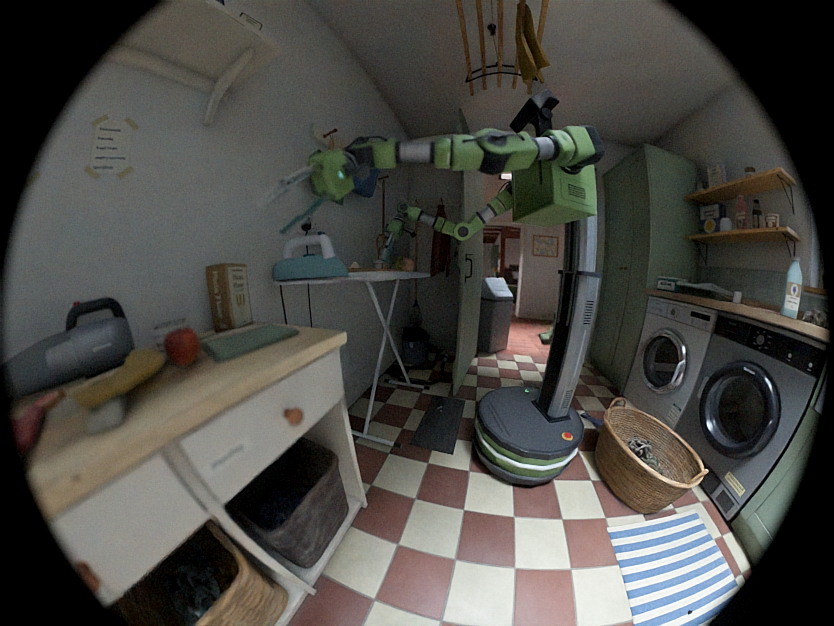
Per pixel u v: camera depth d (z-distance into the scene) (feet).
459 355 4.552
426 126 5.317
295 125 2.016
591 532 1.428
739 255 1.321
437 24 1.677
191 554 0.735
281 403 1.012
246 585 0.579
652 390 2.852
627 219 3.749
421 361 6.557
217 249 1.583
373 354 5.353
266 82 1.325
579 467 2.440
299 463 2.093
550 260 12.217
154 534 0.253
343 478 2.064
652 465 1.573
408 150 1.233
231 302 1.455
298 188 2.438
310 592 1.011
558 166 1.492
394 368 6.340
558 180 1.535
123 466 0.246
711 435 1.224
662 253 2.959
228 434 0.691
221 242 1.609
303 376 1.181
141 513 0.246
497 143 1.110
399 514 2.102
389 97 3.920
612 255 4.730
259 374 0.865
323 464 1.909
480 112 4.377
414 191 6.695
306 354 1.184
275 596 0.756
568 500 1.962
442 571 1.395
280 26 0.933
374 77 3.140
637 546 0.985
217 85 0.807
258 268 2.117
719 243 1.791
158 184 0.850
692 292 2.015
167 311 1.183
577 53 1.555
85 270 0.461
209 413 0.608
